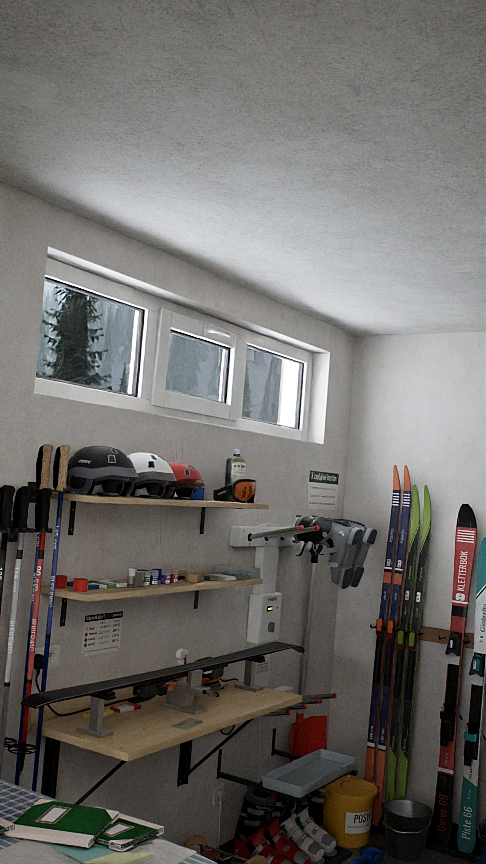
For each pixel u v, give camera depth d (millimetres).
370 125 2133
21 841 1957
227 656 3487
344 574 3974
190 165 2495
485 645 4290
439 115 2048
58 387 3134
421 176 2443
